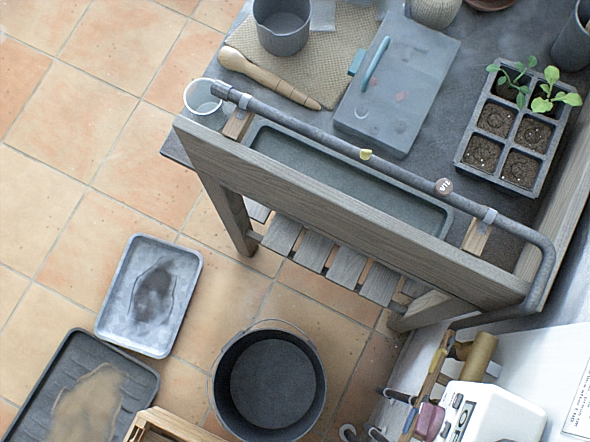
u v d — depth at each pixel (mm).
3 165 1809
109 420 1632
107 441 1619
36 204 1780
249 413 1631
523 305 671
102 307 1672
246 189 862
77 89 1865
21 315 1704
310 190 715
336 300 1707
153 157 1811
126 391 1646
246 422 1599
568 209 749
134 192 1786
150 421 1426
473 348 762
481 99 858
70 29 1913
